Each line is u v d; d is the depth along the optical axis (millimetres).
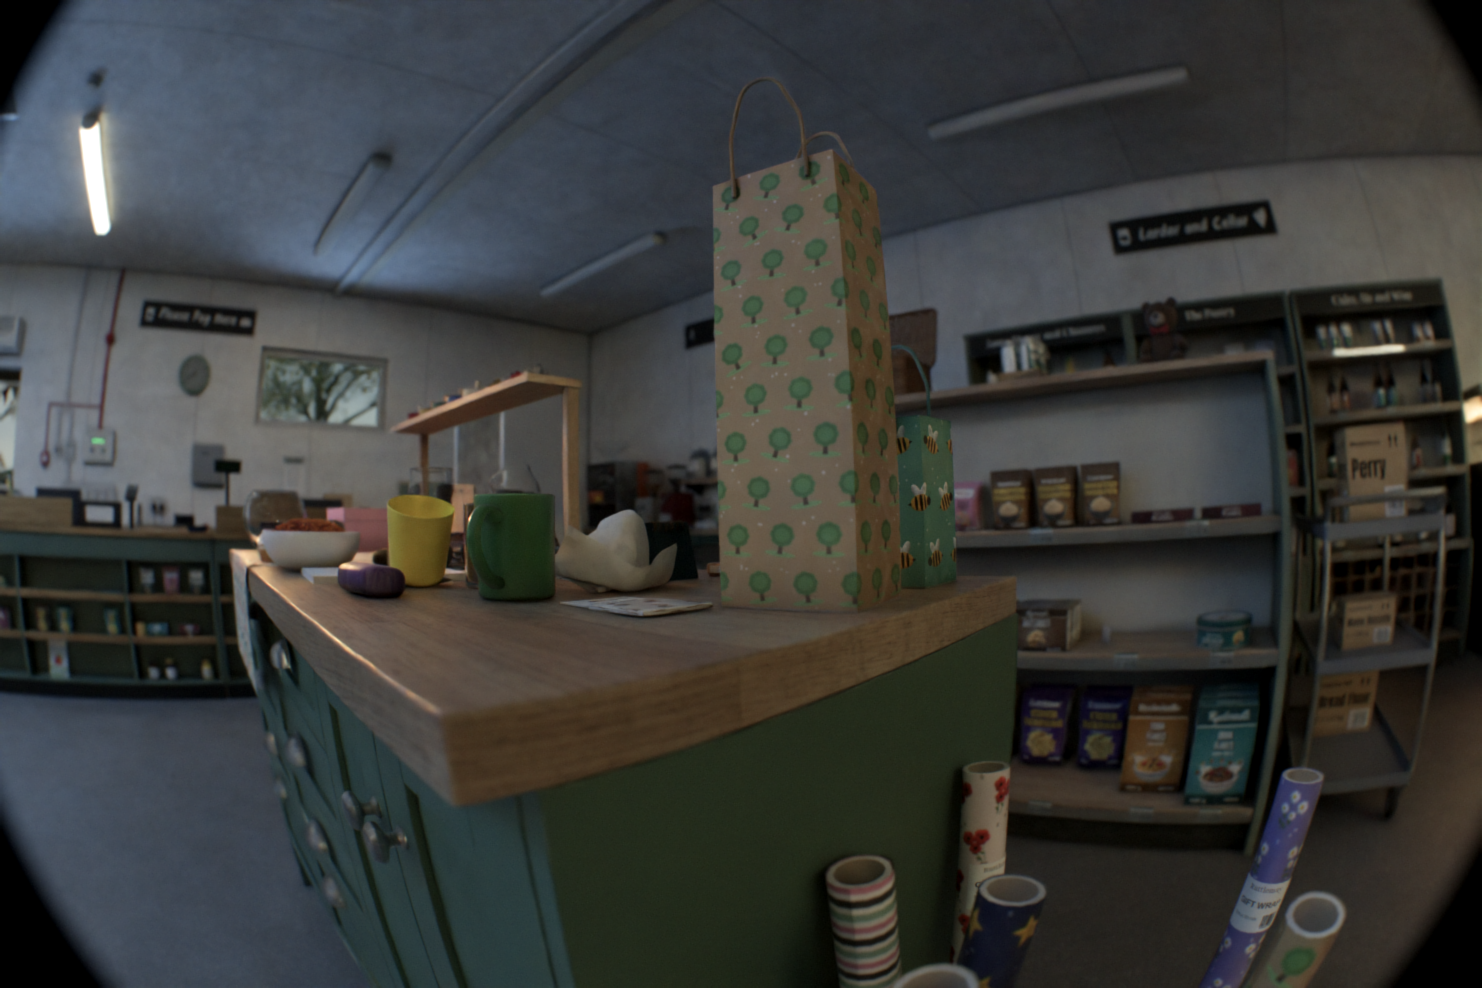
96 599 1947
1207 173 3067
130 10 1057
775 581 517
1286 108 2147
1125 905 1108
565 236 4498
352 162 2972
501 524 574
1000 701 623
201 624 2563
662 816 290
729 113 3066
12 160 1269
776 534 518
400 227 3943
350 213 3420
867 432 510
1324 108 1984
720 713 326
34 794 797
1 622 1369
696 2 2162
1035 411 2078
